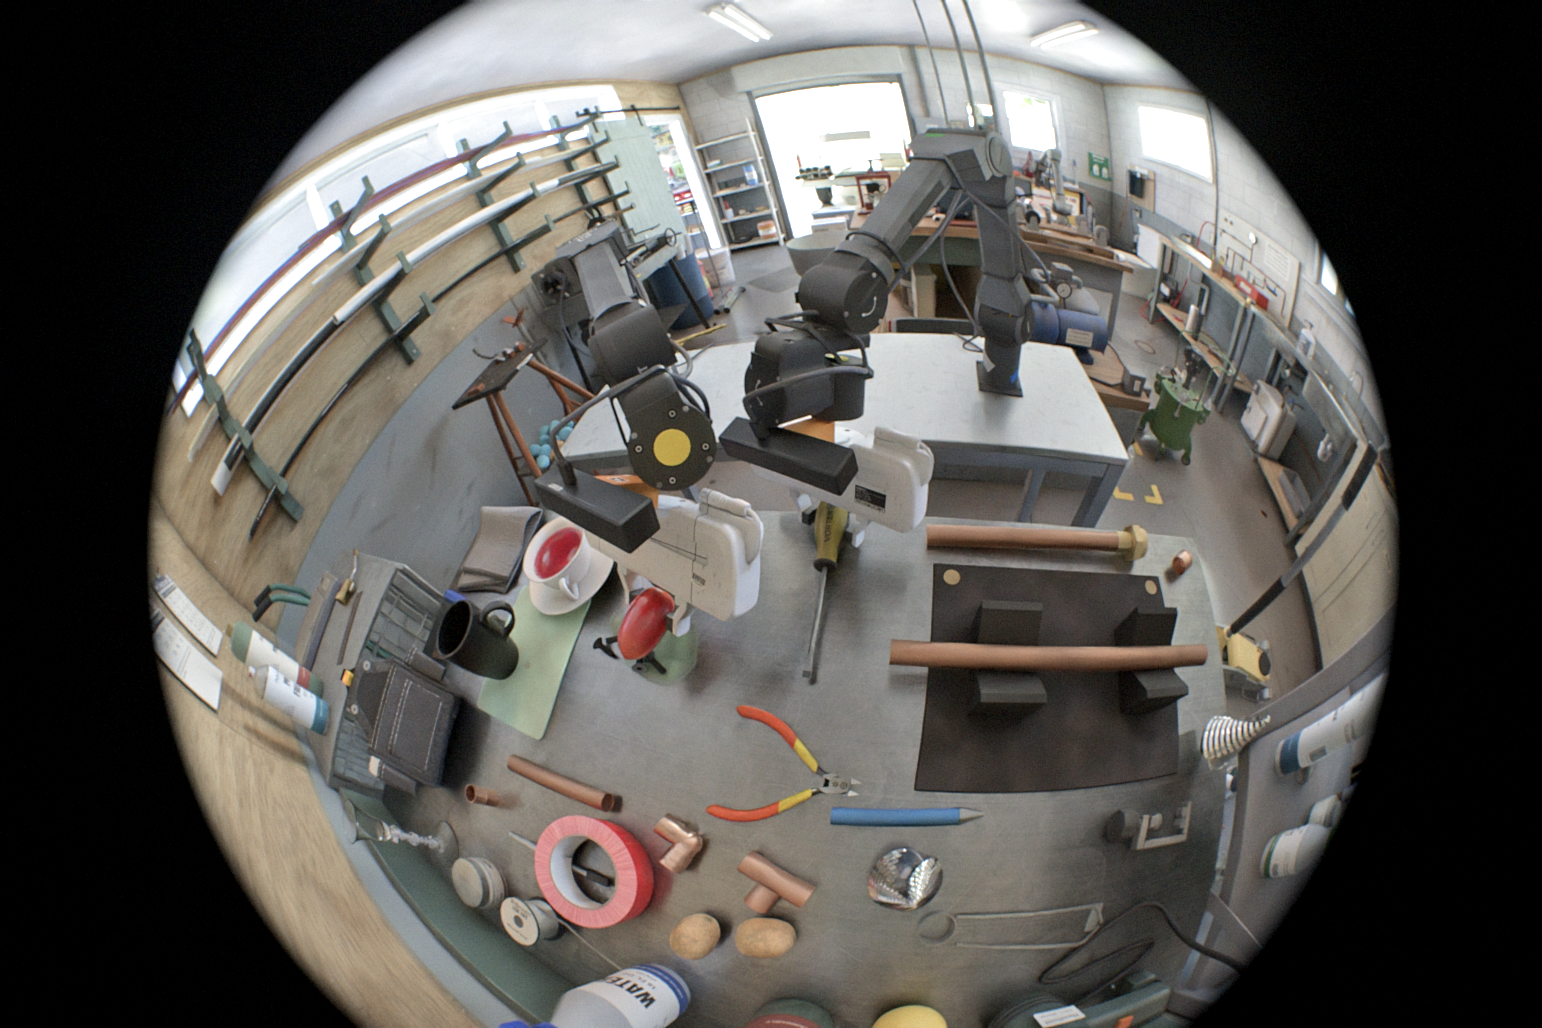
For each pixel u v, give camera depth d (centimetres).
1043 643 34.1
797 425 35.3
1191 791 19.5
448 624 41.8
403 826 35.1
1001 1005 14.8
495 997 14.1
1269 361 85.3
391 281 82.7
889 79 195.6
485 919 26.6
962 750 31.1
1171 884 14.7
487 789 36.5
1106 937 15.0
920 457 34.1
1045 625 34.9
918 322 153.4
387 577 49.7
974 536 40.6
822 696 37.7
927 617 39.5
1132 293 227.7
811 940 24.5
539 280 164.3
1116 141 136.3
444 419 150.5
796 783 33.6
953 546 43.0
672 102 236.8
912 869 22.9
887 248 27.1
